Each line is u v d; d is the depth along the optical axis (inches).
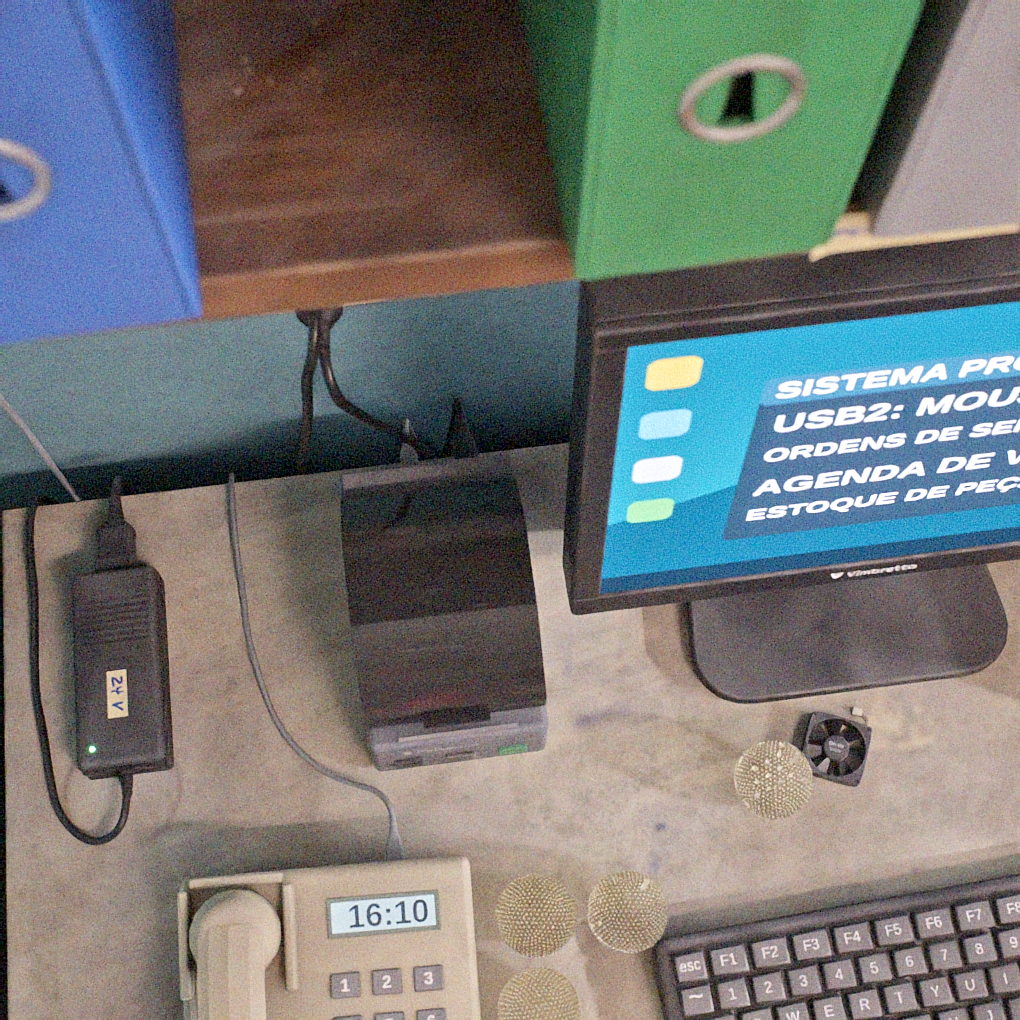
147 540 40.34
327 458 45.49
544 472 41.25
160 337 37.57
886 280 26.05
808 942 35.77
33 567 39.68
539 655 39.32
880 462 31.52
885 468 31.78
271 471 45.79
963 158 14.89
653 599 36.12
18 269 14.33
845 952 35.77
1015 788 38.21
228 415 41.99
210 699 38.75
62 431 41.51
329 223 16.10
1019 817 37.94
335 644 39.35
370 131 16.55
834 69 13.24
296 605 39.73
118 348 37.79
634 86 13.01
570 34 13.68
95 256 14.33
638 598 35.94
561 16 14.07
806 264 26.20
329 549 40.32
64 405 40.15
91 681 37.54
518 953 36.53
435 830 37.60
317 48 16.95
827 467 31.39
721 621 39.16
